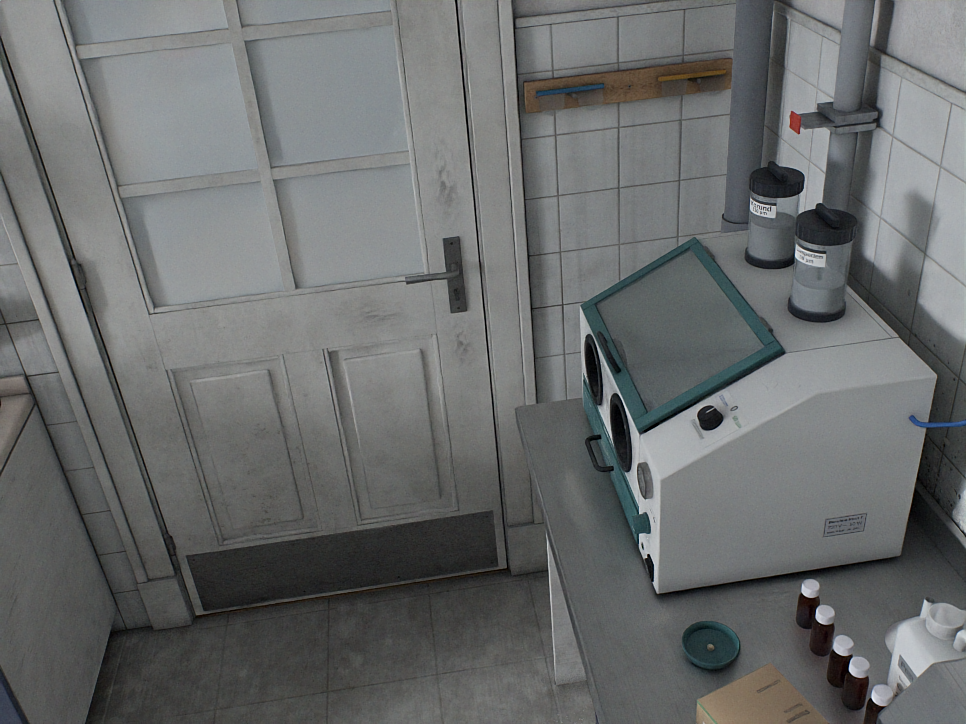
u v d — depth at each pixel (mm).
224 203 2206
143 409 2438
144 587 2704
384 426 2569
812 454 1441
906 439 1450
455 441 2619
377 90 2119
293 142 2154
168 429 2479
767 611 1516
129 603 2755
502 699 2490
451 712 2468
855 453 1451
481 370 2511
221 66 2049
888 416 1422
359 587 2848
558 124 2185
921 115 1510
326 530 2722
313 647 2692
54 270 2199
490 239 2302
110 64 2018
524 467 2675
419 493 2702
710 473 1434
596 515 1741
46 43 1963
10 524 2143
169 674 2650
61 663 2315
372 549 2778
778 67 2027
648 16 2086
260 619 2799
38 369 2333
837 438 1431
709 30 2119
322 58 2068
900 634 1267
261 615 2812
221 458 2553
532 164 2227
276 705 2531
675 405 1511
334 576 2813
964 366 1486
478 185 2227
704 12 2097
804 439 1423
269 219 2228
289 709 2516
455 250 2317
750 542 1519
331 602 2834
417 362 2479
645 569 1615
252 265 2295
